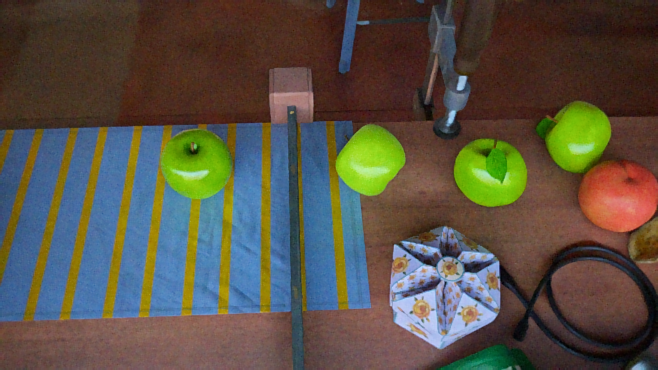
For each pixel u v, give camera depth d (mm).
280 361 584
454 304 562
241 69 2306
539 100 2257
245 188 700
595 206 645
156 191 694
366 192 668
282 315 612
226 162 654
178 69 2298
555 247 667
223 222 672
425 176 718
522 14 2547
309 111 743
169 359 582
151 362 580
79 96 2204
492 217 687
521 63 2371
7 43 2360
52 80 2248
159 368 576
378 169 648
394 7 2547
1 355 578
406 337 602
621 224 639
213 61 2328
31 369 571
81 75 2267
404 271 575
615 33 2497
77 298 614
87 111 2163
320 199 694
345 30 2178
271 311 613
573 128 677
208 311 611
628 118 783
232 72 2296
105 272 632
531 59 2387
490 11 583
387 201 696
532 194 708
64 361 577
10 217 668
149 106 2184
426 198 700
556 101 2257
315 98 2229
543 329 605
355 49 2389
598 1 2618
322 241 662
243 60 2335
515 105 2238
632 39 2479
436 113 2203
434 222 681
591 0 2620
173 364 579
